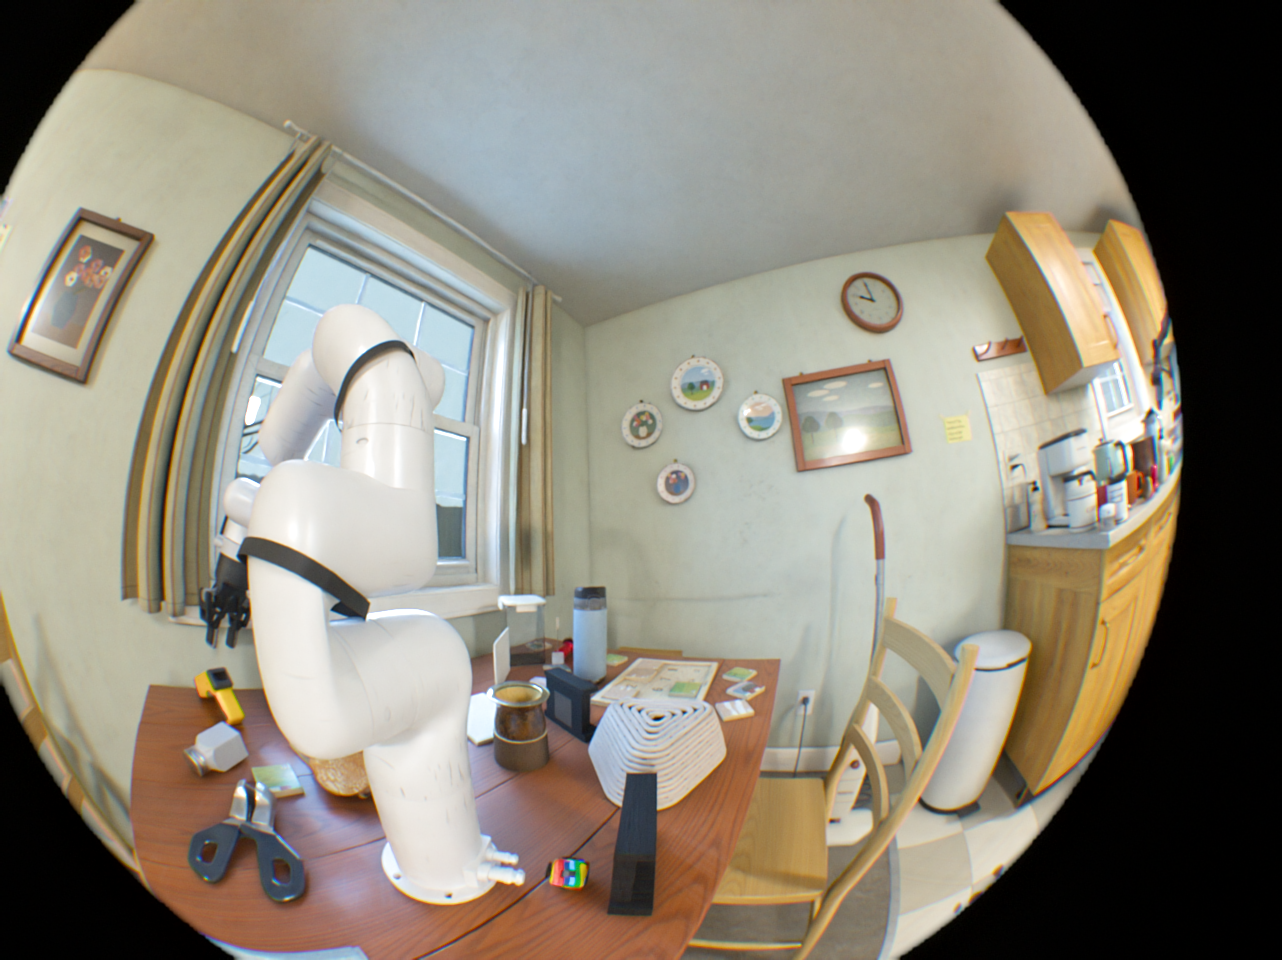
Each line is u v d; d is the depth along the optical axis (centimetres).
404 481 23.8
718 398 139.5
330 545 15.6
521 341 128.0
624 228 119.1
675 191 98.8
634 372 166.9
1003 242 43.7
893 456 90.6
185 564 34.6
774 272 131.4
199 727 18.5
